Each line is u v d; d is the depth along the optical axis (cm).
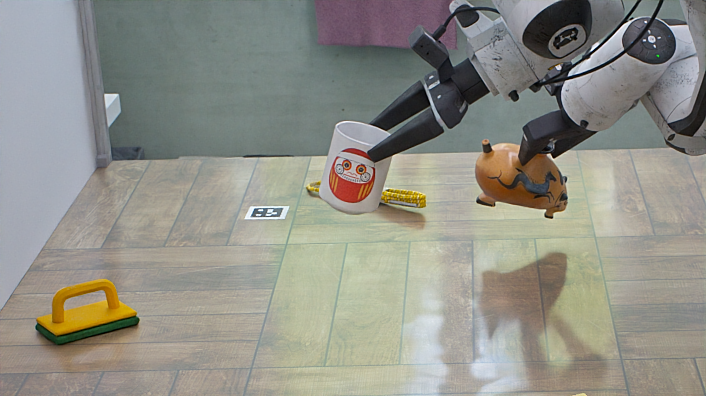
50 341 219.7
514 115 476.7
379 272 240.6
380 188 203.2
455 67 199.6
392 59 470.2
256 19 465.8
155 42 468.7
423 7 455.1
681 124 221.7
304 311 227.5
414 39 196.5
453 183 277.9
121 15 465.6
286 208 267.6
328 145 480.9
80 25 280.6
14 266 237.1
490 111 476.3
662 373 206.7
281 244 252.2
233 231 258.1
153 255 248.9
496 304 228.5
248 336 219.9
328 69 471.6
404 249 249.2
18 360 214.2
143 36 468.1
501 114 476.6
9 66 237.0
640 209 263.9
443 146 480.7
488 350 214.2
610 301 228.8
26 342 219.5
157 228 260.0
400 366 210.2
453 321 223.3
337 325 222.8
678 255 244.7
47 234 255.8
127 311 223.3
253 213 265.7
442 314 225.6
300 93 474.5
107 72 472.5
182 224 261.5
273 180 281.3
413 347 215.6
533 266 241.7
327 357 213.2
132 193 276.3
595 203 267.1
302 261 245.4
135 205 270.5
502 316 224.6
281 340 218.5
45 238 254.5
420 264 243.3
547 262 243.1
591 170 283.0
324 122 478.1
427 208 266.4
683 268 239.8
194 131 479.5
